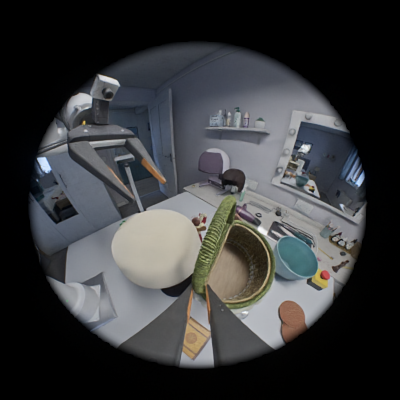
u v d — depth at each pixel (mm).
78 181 1006
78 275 286
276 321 206
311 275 233
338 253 457
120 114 2187
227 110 871
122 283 307
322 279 243
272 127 682
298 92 414
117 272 338
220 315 60
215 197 1065
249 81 588
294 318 188
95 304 203
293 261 352
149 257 121
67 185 916
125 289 291
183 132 1465
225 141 1065
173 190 2072
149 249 124
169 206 717
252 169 989
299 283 292
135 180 3266
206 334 185
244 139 908
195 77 868
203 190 1184
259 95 610
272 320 211
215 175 1392
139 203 594
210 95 895
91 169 107
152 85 1252
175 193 2020
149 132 3034
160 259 123
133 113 2399
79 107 97
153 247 126
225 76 679
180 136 1553
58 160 736
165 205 725
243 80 611
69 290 158
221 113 862
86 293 195
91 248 404
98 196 1281
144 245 125
